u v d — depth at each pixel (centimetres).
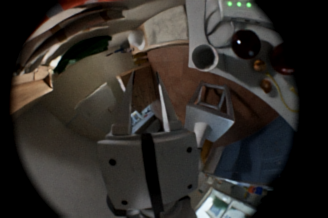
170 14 14.8
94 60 67.3
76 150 50.3
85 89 77.9
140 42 51.0
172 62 90.7
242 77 7.9
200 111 39.6
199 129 41.2
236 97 43.5
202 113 39.1
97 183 35.2
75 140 62.3
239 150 37.4
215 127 35.0
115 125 5.3
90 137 113.7
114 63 100.0
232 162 37.1
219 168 55.9
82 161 46.6
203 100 93.3
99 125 112.4
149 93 167.8
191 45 15.6
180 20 17.2
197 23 7.3
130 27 36.1
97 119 104.1
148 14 19.5
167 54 85.2
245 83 7.7
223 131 29.9
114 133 5.0
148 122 313.9
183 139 5.0
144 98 162.3
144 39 48.5
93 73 78.2
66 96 48.3
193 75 81.0
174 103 158.8
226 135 79.9
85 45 22.0
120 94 146.6
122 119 5.9
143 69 119.2
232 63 8.7
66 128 52.3
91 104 85.5
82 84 69.4
